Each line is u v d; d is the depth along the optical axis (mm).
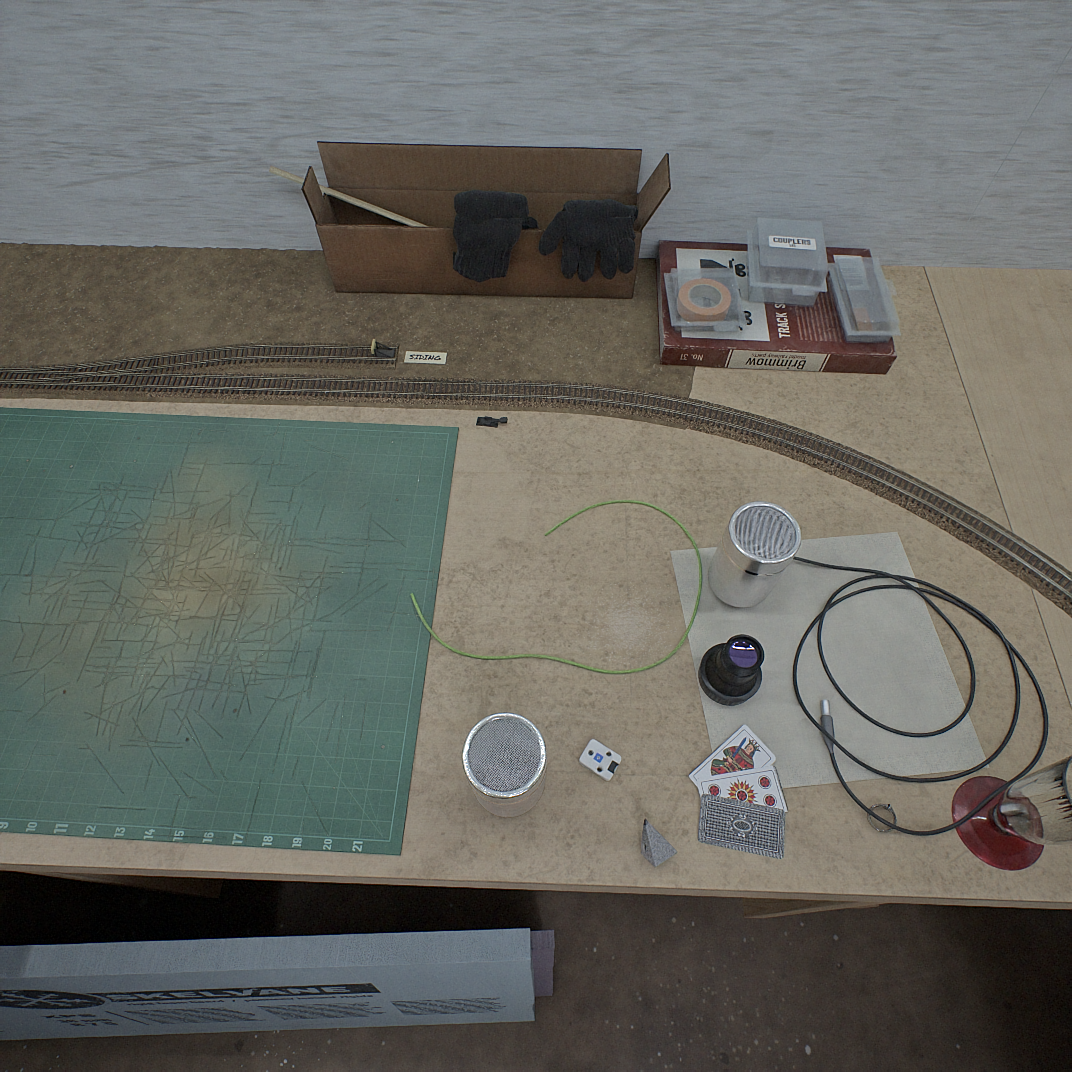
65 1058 1393
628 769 642
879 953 1481
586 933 1498
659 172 831
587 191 876
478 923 1507
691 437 823
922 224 909
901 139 815
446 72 769
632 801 629
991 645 700
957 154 828
